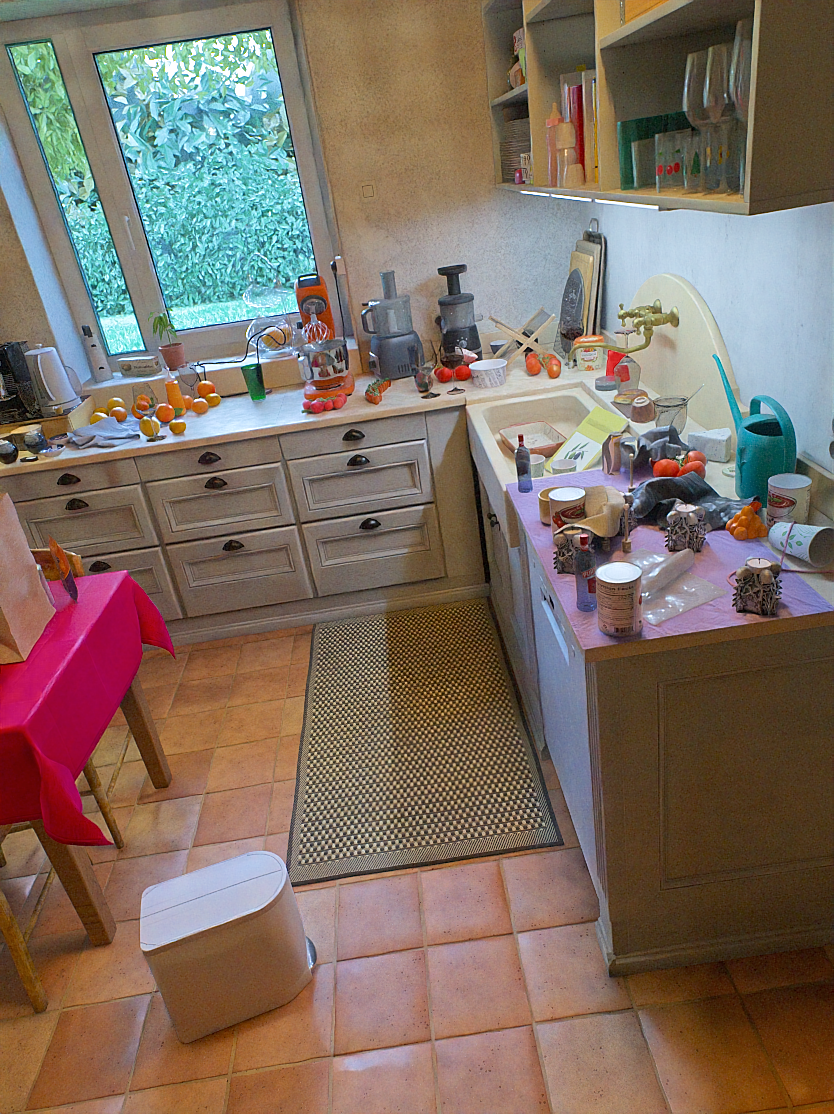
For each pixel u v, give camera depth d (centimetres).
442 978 184.0
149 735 247.0
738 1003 169.9
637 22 145.3
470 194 326.7
